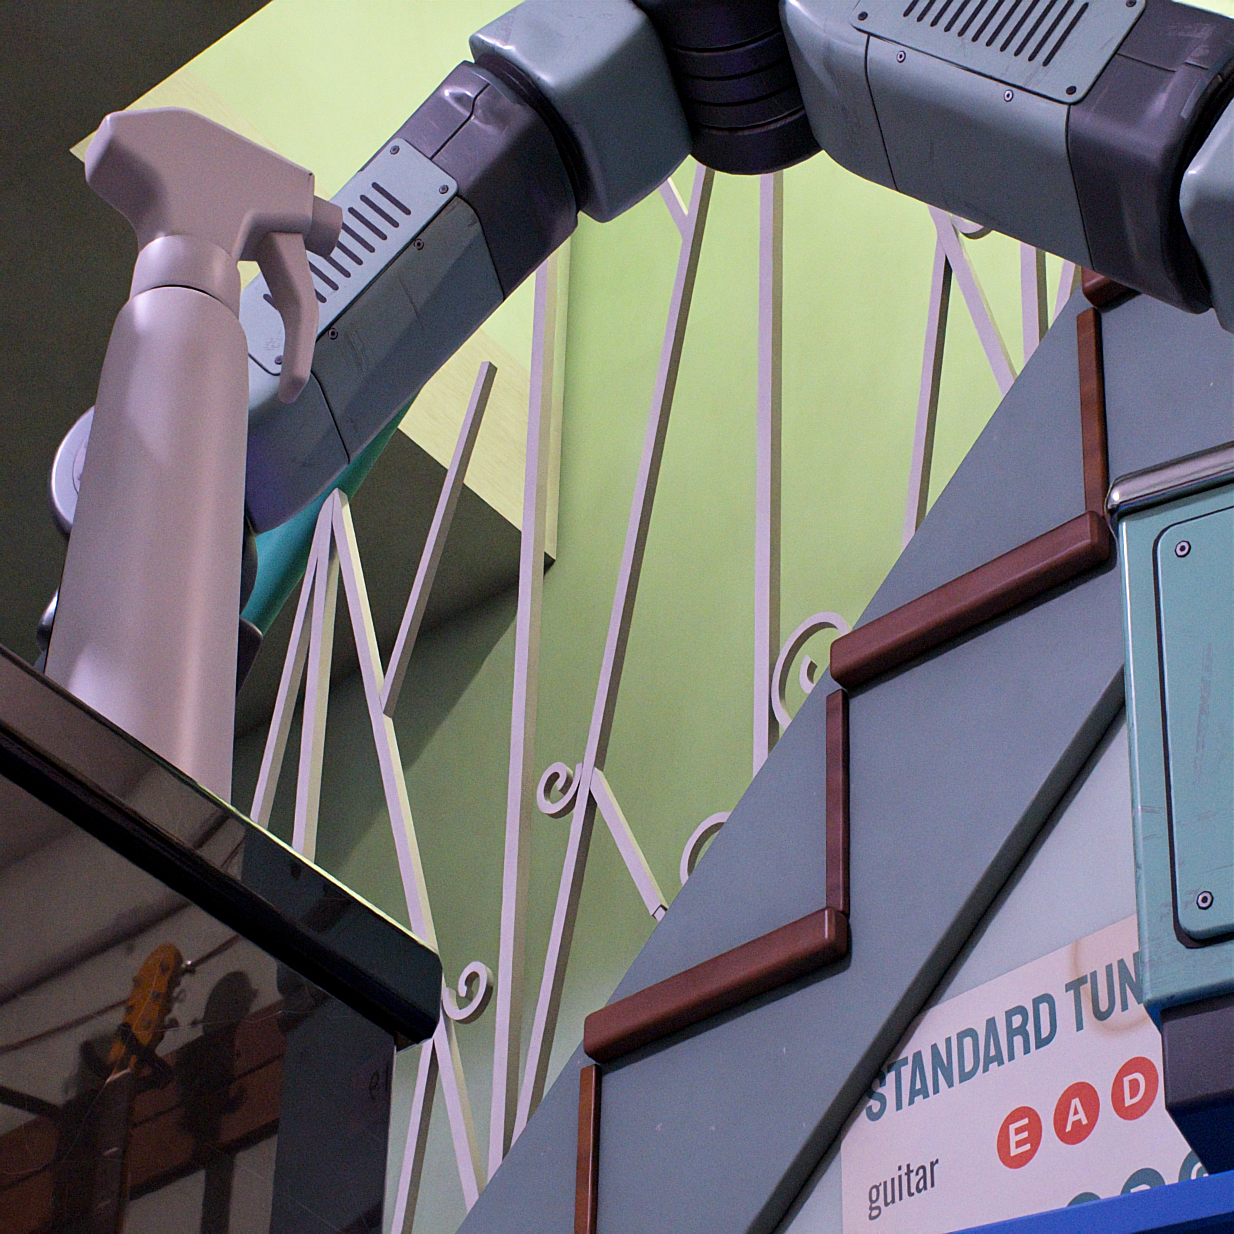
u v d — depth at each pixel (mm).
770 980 2239
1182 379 2212
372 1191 838
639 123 1388
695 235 2729
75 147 3598
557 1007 2487
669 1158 2256
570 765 3935
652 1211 2247
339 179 3974
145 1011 792
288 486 1353
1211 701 984
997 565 2231
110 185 998
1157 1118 2015
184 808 818
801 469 3858
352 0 4106
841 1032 2192
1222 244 1235
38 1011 764
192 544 923
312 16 4027
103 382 961
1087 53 1275
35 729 784
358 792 4198
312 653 2863
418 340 1368
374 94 4085
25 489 4038
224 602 926
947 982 2176
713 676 3822
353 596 2855
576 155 1384
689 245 2725
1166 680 995
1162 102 1244
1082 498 2232
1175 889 964
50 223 3677
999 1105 2104
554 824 3913
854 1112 2185
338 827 4198
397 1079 3927
